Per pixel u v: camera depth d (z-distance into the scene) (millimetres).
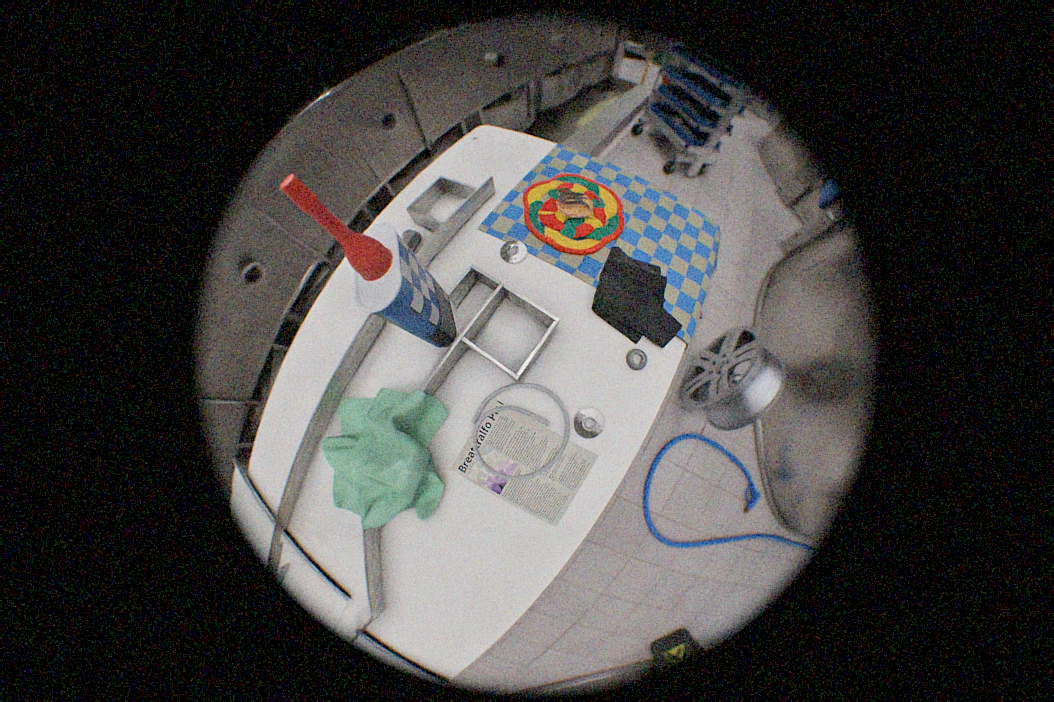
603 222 372
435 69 512
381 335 339
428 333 265
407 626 239
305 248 577
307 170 432
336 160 498
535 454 310
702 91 807
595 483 302
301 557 237
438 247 355
